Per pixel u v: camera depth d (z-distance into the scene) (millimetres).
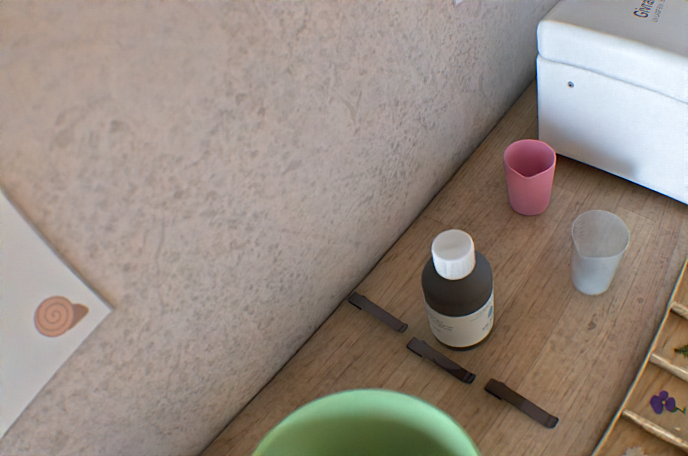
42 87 165
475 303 287
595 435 260
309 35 268
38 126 170
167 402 287
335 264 371
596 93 344
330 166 326
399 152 381
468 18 386
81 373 228
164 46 204
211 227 268
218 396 323
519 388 301
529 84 536
